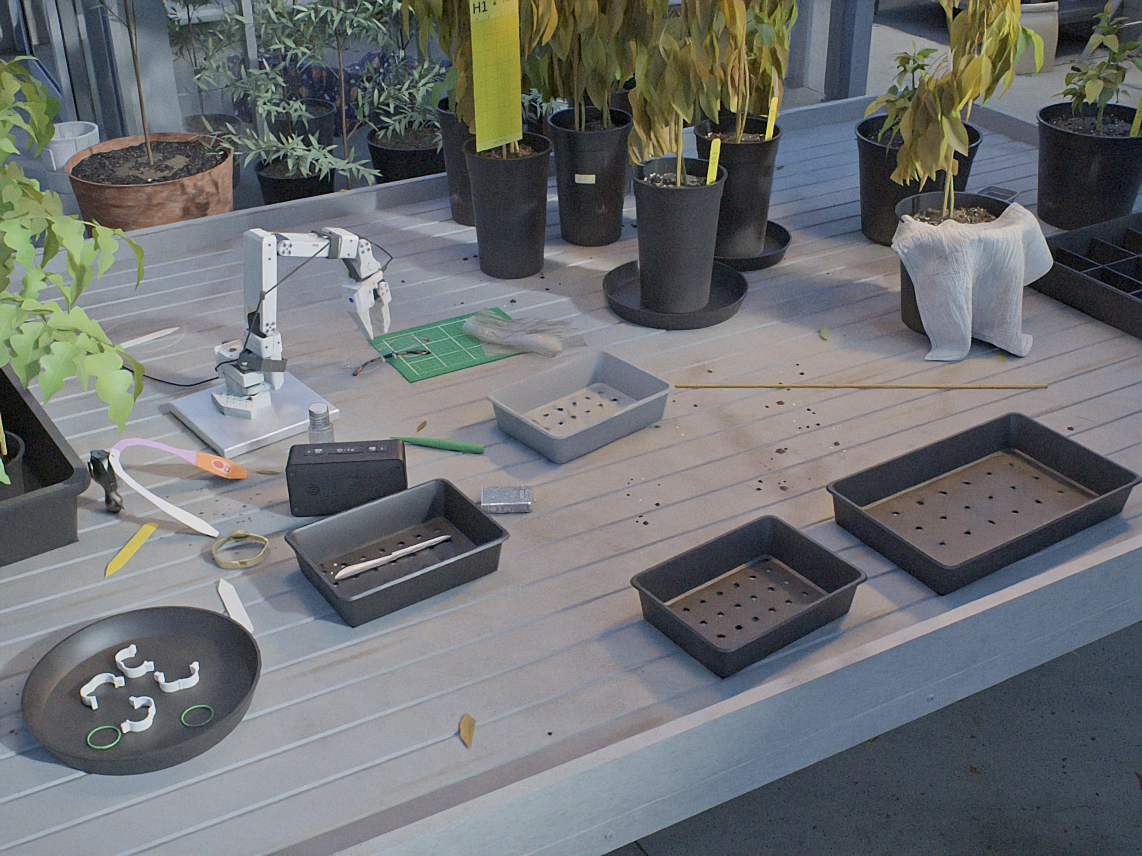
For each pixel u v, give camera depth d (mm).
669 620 1513
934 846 2244
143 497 1810
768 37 2470
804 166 2939
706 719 1356
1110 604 1631
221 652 1520
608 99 2443
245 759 1377
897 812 2311
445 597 1611
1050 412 1988
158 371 2129
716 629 1546
